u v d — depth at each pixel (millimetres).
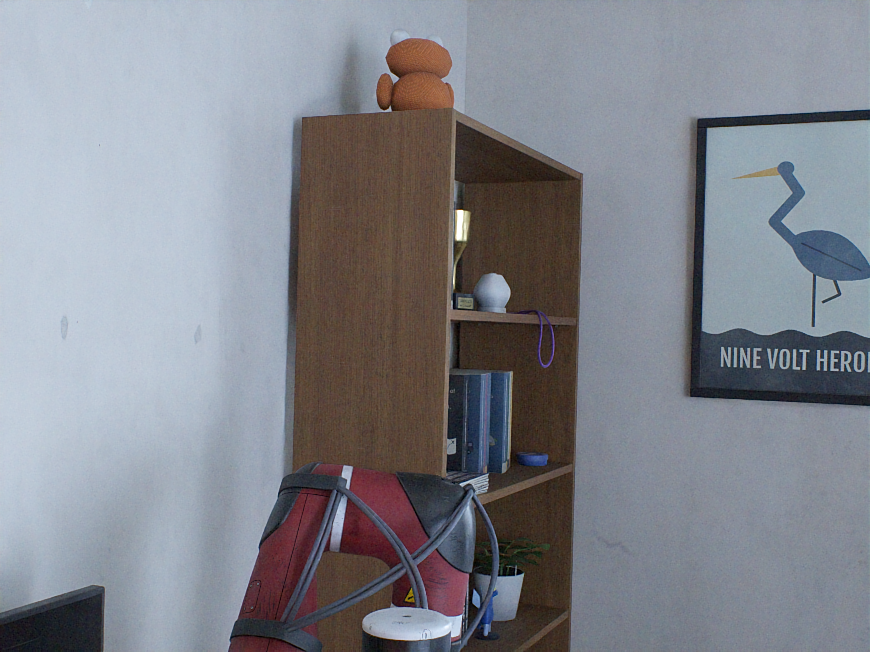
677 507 2532
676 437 2535
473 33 2757
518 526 2629
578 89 2643
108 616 1583
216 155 1798
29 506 1436
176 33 1694
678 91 2544
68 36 1481
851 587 2376
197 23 1742
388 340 1906
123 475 1605
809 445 2415
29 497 1436
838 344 2379
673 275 2543
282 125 1981
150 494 1663
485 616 2310
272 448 1976
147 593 1662
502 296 2299
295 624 1174
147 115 1635
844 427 2386
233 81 1837
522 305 2633
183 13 1709
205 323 1781
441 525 1269
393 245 1905
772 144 2440
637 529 2570
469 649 2230
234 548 1873
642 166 2576
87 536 1538
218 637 1836
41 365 1450
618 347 2594
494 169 2446
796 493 2425
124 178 1592
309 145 1977
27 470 1431
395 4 2390
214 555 1820
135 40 1606
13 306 1402
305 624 1172
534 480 2320
